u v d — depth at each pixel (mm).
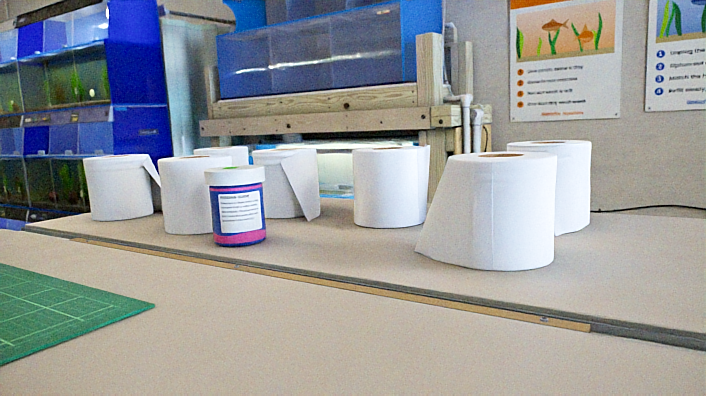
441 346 328
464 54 2299
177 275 515
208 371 310
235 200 613
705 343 323
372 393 276
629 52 2040
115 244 687
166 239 685
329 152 2490
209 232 712
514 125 2340
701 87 1921
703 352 321
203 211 705
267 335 358
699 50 1907
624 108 2081
